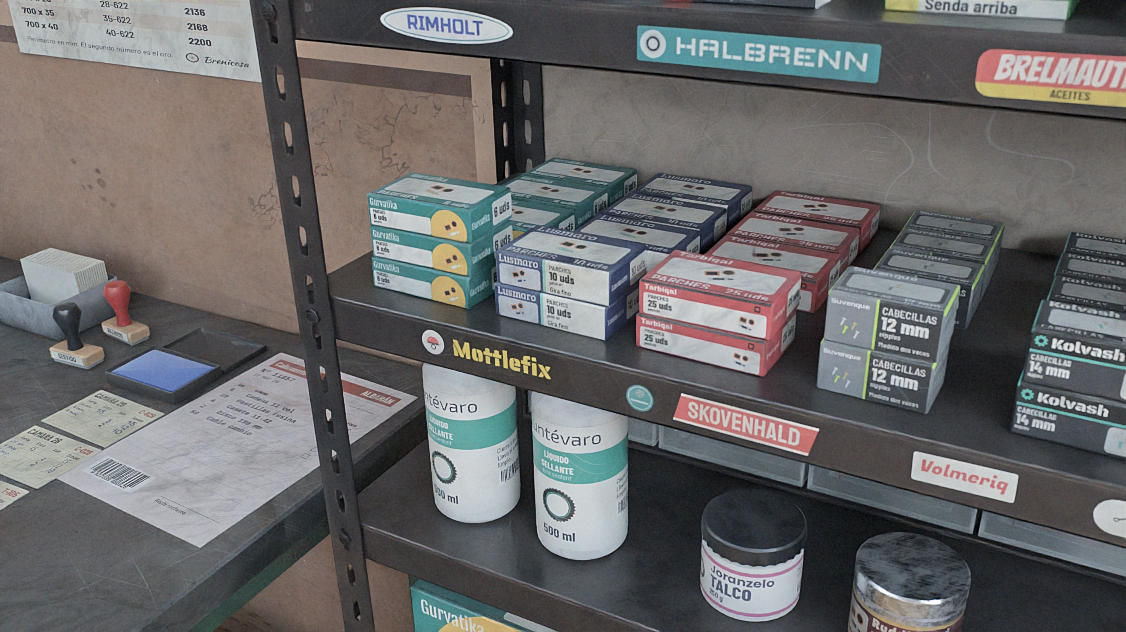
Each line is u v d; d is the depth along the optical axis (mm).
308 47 1090
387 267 754
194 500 965
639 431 953
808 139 855
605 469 762
